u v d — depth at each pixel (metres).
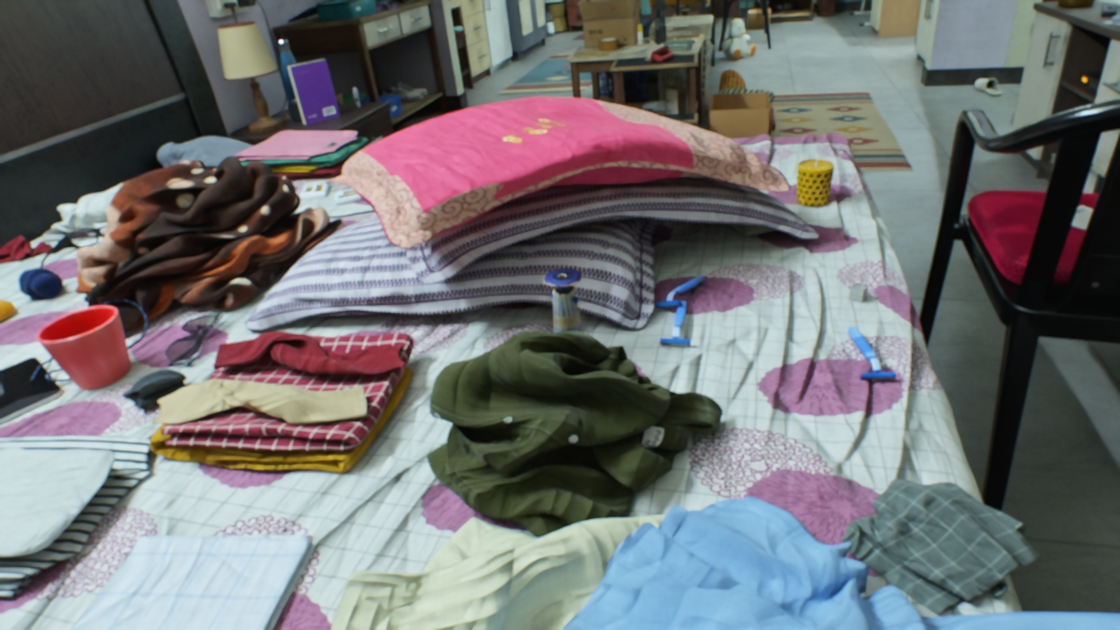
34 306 1.285
